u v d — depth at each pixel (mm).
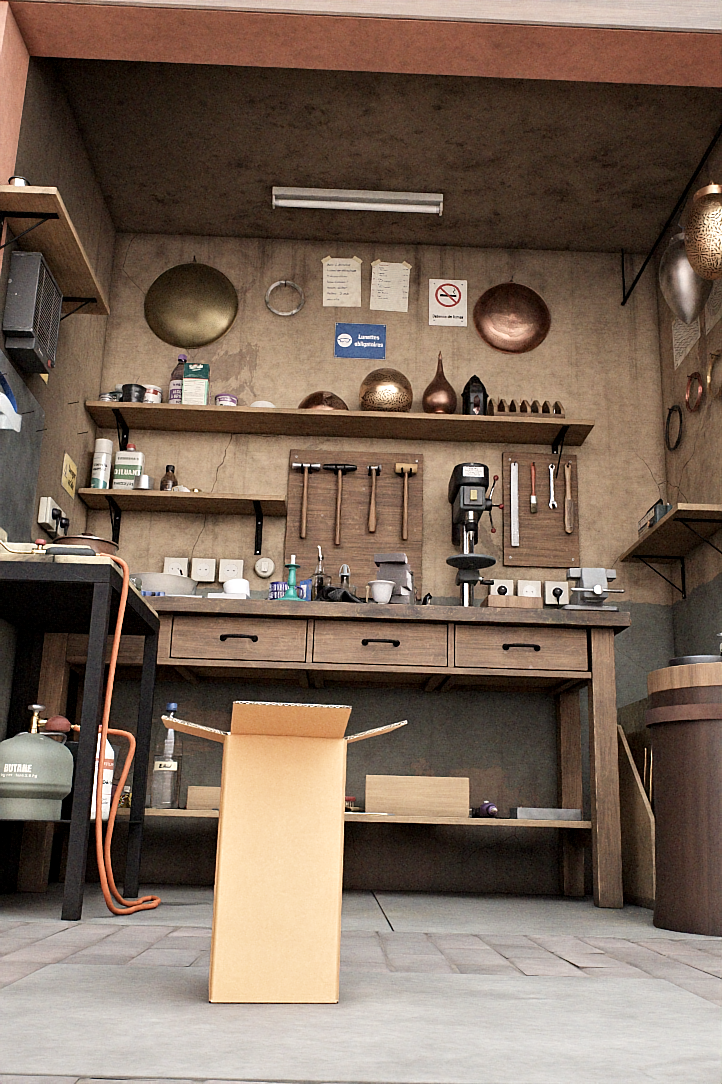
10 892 2894
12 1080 875
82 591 2459
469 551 3646
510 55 2875
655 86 3194
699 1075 961
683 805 2374
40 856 2935
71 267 3005
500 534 3807
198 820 3512
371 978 1498
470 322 4026
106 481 3659
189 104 3335
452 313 4031
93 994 1299
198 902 2739
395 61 2910
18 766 2366
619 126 3380
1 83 2707
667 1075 957
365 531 3776
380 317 4020
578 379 3978
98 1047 1005
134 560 3739
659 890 2427
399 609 3112
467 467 3547
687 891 2321
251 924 1288
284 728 1333
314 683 3582
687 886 2323
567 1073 954
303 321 4005
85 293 3153
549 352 4003
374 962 1696
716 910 2256
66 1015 1159
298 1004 1270
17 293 2804
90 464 3791
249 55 2903
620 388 3974
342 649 3121
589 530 3822
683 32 2777
